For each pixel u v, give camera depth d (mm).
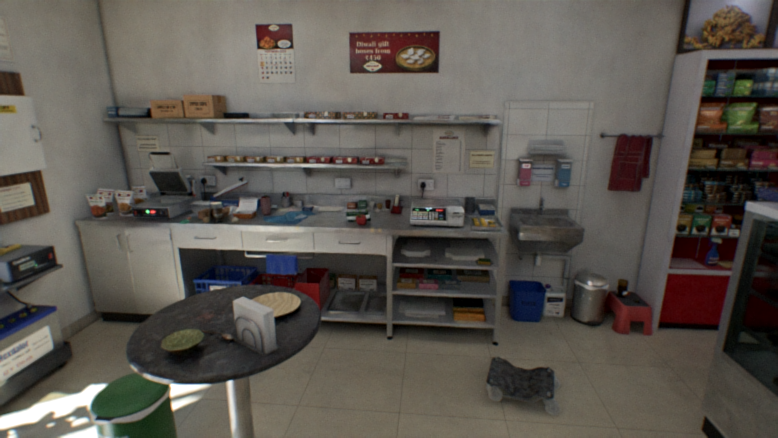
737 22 2871
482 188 3344
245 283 3275
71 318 3094
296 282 3148
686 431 2199
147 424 1739
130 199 3158
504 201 3354
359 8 3093
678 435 2172
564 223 3232
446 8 3037
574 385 2564
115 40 3329
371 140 3331
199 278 3275
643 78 3030
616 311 3205
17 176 2642
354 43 3156
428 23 3074
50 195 2896
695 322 3155
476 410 2349
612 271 3422
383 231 2833
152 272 3114
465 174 3329
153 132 3491
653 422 2262
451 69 3141
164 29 3270
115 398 1728
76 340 3049
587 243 3382
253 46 3238
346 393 2487
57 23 2916
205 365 1128
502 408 2366
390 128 3292
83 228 3074
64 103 2988
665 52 2973
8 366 2371
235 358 1160
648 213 3274
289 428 2214
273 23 3180
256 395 2468
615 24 2958
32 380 2487
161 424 1799
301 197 3497
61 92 2961
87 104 3187
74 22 3053
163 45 3303
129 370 2701
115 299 3207
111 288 3185
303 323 1351
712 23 2887
